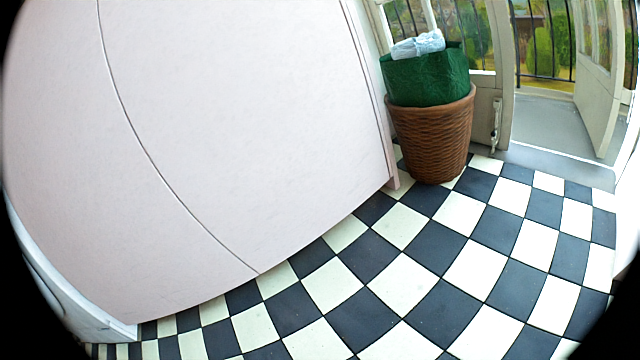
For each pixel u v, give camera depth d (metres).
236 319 0.246
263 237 0.305
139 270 0.163
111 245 0.133
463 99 0.323
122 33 0.131
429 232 0.344
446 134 0.367
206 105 0.226
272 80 0.271
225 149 0.250
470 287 0.192
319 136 0.332
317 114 0.322
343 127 0.356
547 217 0.191
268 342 0.195
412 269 0.284
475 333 0.108
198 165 0.230
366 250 0.366
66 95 0.081
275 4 0.247
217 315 0.251
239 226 0.277
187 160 0.220
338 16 0.308
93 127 0.124
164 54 0.179
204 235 0.243
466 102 0.324
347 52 0.332
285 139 0.299
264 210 0.298
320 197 0.357
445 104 0.343
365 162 0.406
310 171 0.335
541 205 0.223
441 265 0.263
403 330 0.176
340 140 0.358
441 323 0.159
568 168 0.216
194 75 0.209
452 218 0.346
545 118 0.412
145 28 0.152
